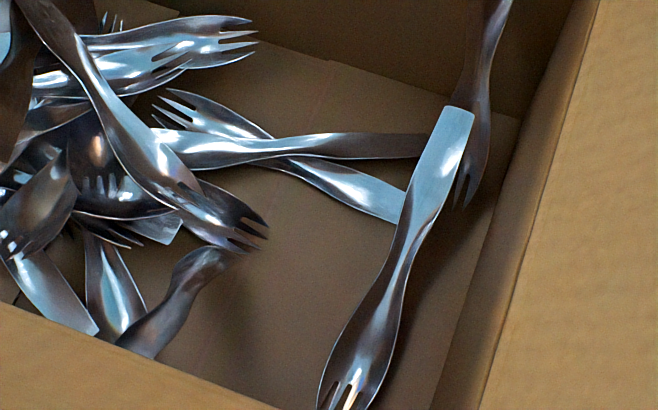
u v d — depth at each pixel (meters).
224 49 0.490
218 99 0.514
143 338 0.319
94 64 0.461
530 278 0.227
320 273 0.459
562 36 0.399
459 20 0.448
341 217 0.475
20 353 0.194
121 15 0.536
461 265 0.462
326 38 0.506
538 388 0.202
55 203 0.436
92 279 0.448
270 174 0.491
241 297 0.453
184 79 0.520
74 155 0.449
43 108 0.454
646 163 0.215
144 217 0.432
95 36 0.475
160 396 0.195
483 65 0.422
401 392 0.431
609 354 0.191
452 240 0.469
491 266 0.339
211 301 0.456
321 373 0.435
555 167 0.244
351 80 0.516
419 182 0.440
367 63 0.513
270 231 0.470
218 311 0.449
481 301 0.326
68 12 0.509
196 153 0.487
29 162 0.452
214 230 0.470
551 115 0.300
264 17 0.510
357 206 0.473
